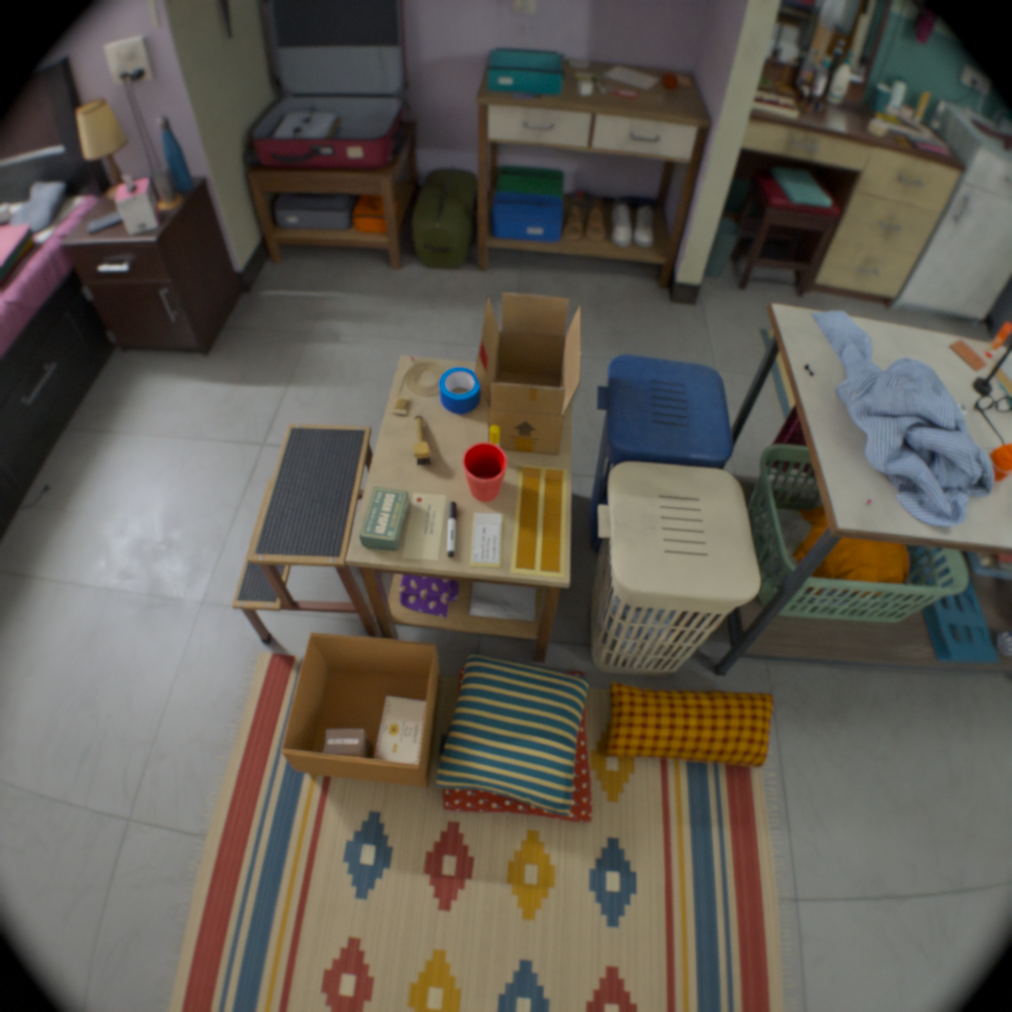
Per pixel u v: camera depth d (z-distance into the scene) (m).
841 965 1.220
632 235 2.609
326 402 2.141
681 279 2.475
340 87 2.381
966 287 2.474
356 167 2.264
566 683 1.420
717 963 1.229
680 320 2.493
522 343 1.490
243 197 2.359
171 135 1.859
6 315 1.686
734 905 1.297
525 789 1.298
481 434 1.448
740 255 2.817
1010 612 1.571
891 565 1.420
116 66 1.711
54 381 1.940
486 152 2.205
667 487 1.315
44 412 1.906
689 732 1.382
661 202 2.767
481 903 1.291
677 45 2.255
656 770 1.469
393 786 1.425
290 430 1.443
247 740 1.466
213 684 1.546
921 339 1.321
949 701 1.585
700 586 1.176
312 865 1.315
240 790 1.397
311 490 1.344
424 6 2.223
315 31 2.297
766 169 2.600
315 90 2.393
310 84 2.374
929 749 1.507
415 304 2.480
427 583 1.569
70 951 1.151
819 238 2.431
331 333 2.358
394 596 1.572
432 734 1.462
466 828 1.379
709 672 1.624
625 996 1.192
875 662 1.485
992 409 1.200
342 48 2.263
